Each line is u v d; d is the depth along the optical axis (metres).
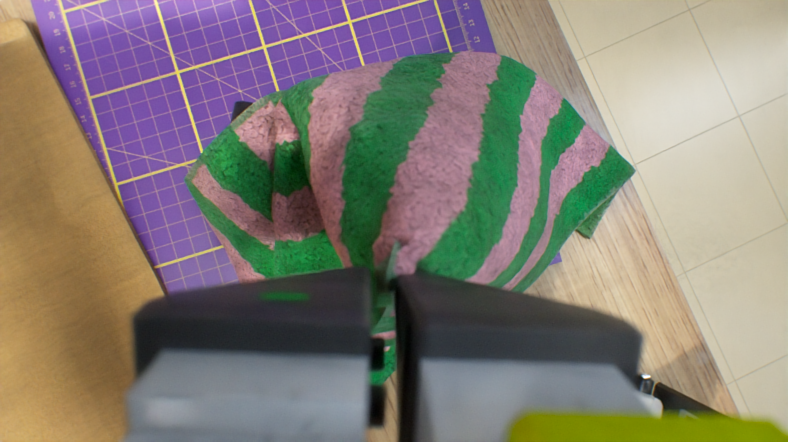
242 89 0.270
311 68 0.271
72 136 0.261
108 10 0.268
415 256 0.104
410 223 0.111
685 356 0.278
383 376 0.266
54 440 0.258
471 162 0.141
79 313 0.259
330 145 0.149
